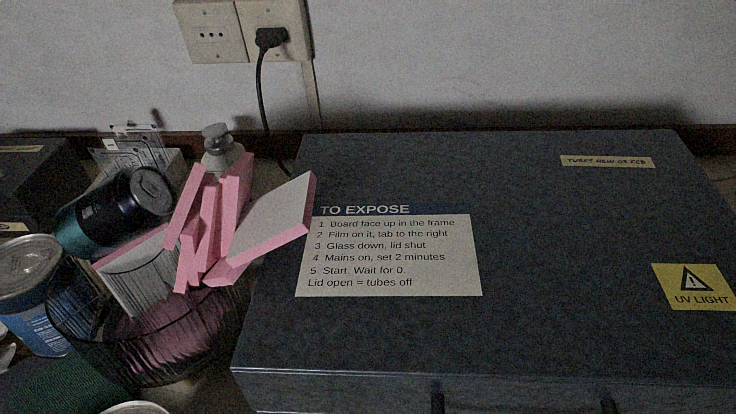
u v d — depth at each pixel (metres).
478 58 0.658
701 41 0.622
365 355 0.334
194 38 0.634
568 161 0.483
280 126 0.758
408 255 0.401
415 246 0.408
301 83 0.703
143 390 0.492
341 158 0.511
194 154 0.791
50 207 0.677
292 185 0.412
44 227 0.666
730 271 0.369
